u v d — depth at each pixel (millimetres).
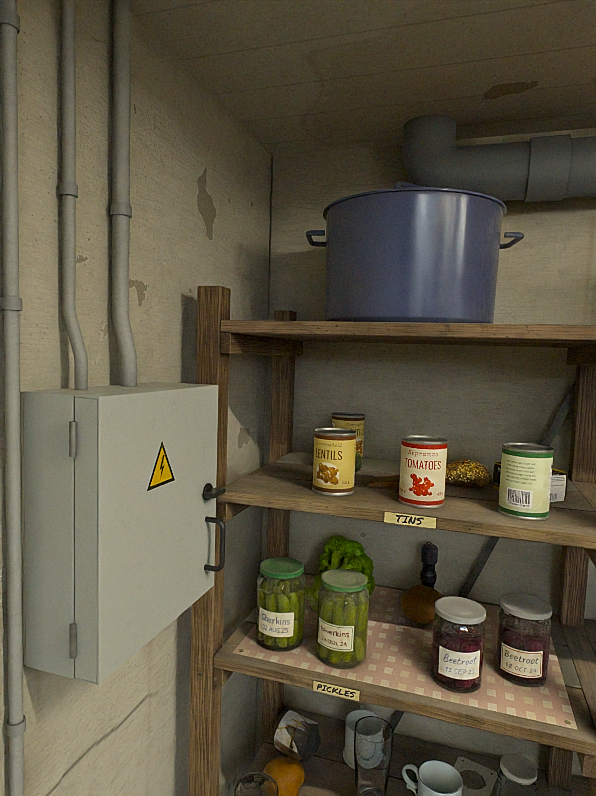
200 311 937
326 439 934
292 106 1074
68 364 707
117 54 737
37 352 656
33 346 649
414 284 873
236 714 1332
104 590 626
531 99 1012
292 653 994
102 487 611
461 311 888
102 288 763
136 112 815
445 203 860
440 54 873
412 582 1311
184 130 946
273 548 1343
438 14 772
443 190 851
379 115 1100
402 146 1247
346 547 1187
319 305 1335
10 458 606
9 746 636
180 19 804
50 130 655
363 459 1278
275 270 1365
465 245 877
